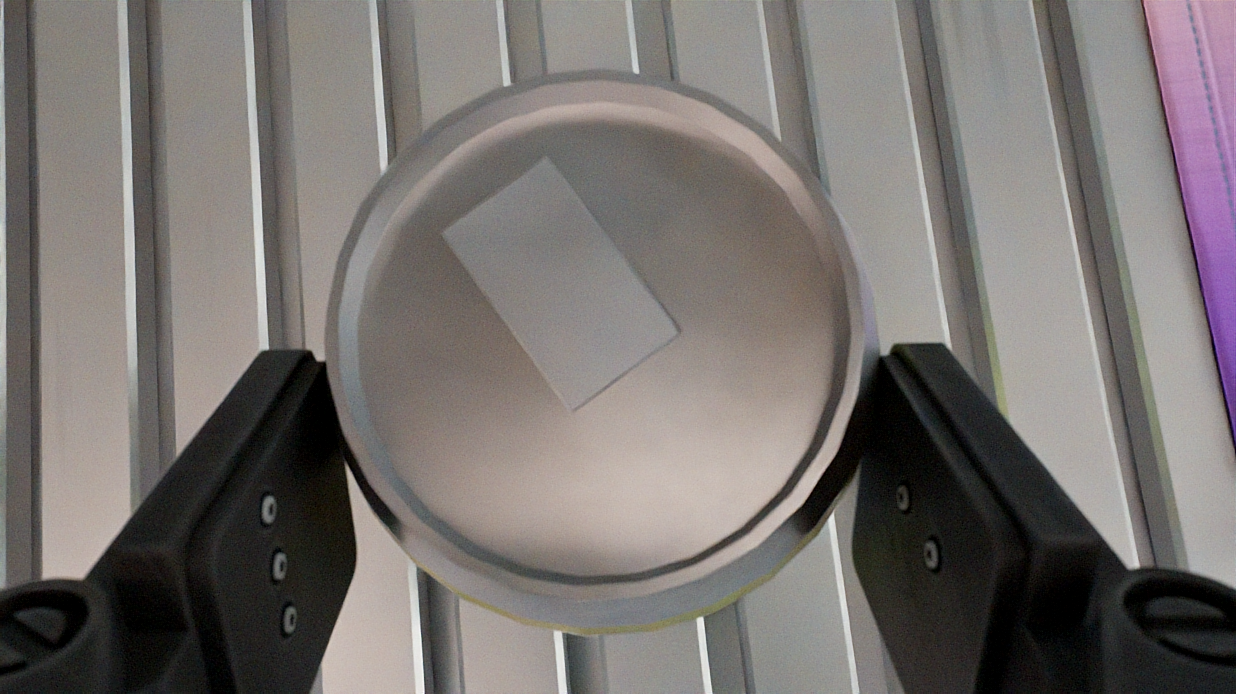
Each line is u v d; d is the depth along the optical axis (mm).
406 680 210
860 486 115
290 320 237
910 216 220
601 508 97
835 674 205
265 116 240
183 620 76
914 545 96
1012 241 218
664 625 105
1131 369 216
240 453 87
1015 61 225
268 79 246
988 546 77
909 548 97
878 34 228
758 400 98
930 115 236
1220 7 223
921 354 103
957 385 97
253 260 227
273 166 242
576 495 97
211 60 236
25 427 233
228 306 226
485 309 100
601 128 103
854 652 217
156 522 76
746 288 99
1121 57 223
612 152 103
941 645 89
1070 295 215
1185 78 221
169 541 74
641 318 98
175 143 233
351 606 213
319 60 235
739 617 210
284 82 247
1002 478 81
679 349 98
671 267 100
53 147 235
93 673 65
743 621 209
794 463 97
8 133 239
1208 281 213
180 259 228
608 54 231
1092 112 223
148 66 250
